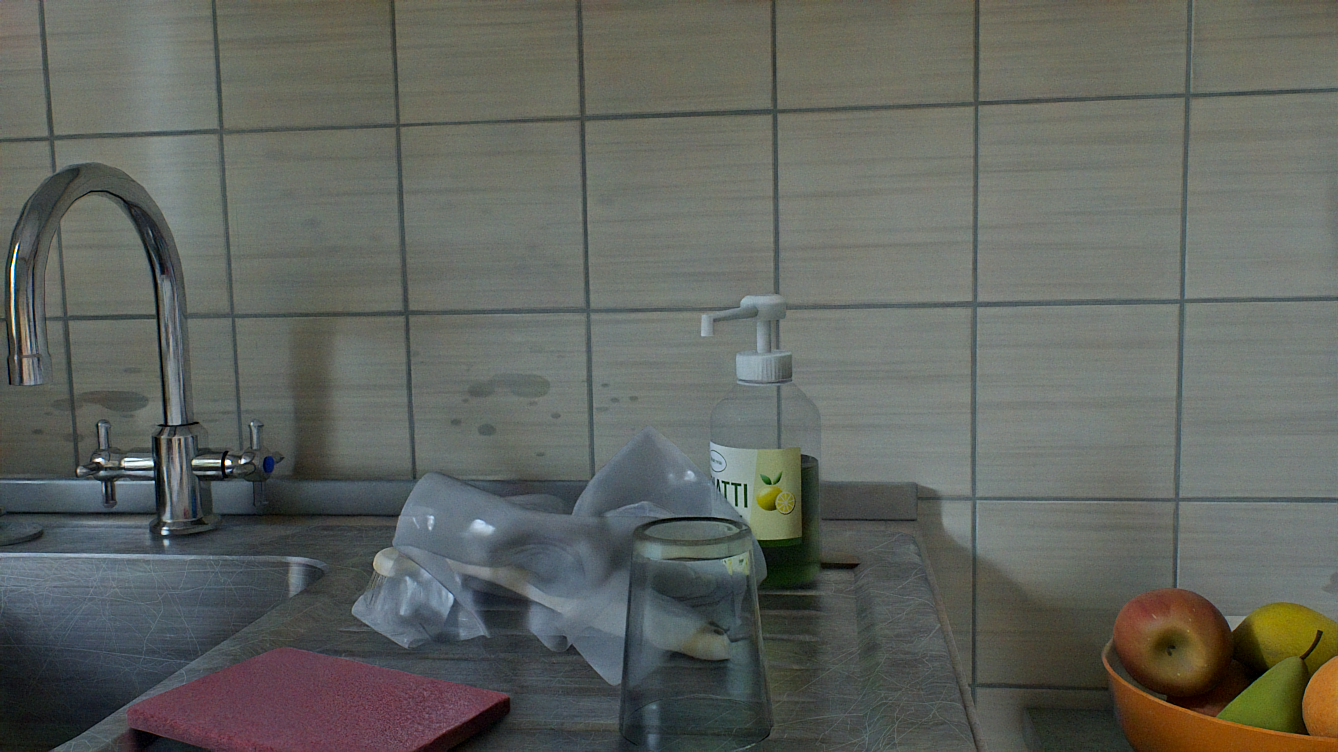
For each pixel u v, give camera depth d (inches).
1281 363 35.49
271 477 40.24
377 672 23.58
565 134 37.60
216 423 40.29
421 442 39.39
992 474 37.00
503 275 38.38
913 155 36.25
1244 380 35.68
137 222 34.98
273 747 20.08
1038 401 36.56
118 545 35.68
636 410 38.29
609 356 38.21
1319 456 35.64
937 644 25.07
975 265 36.40
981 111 35.84
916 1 35.73
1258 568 36.24
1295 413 35.59
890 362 37.03
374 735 20.57
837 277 36.96
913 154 36.24
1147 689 33.98
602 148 37.49
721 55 36.68
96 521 39.48
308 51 38.42
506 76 37.64
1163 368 35.96
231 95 38.93
